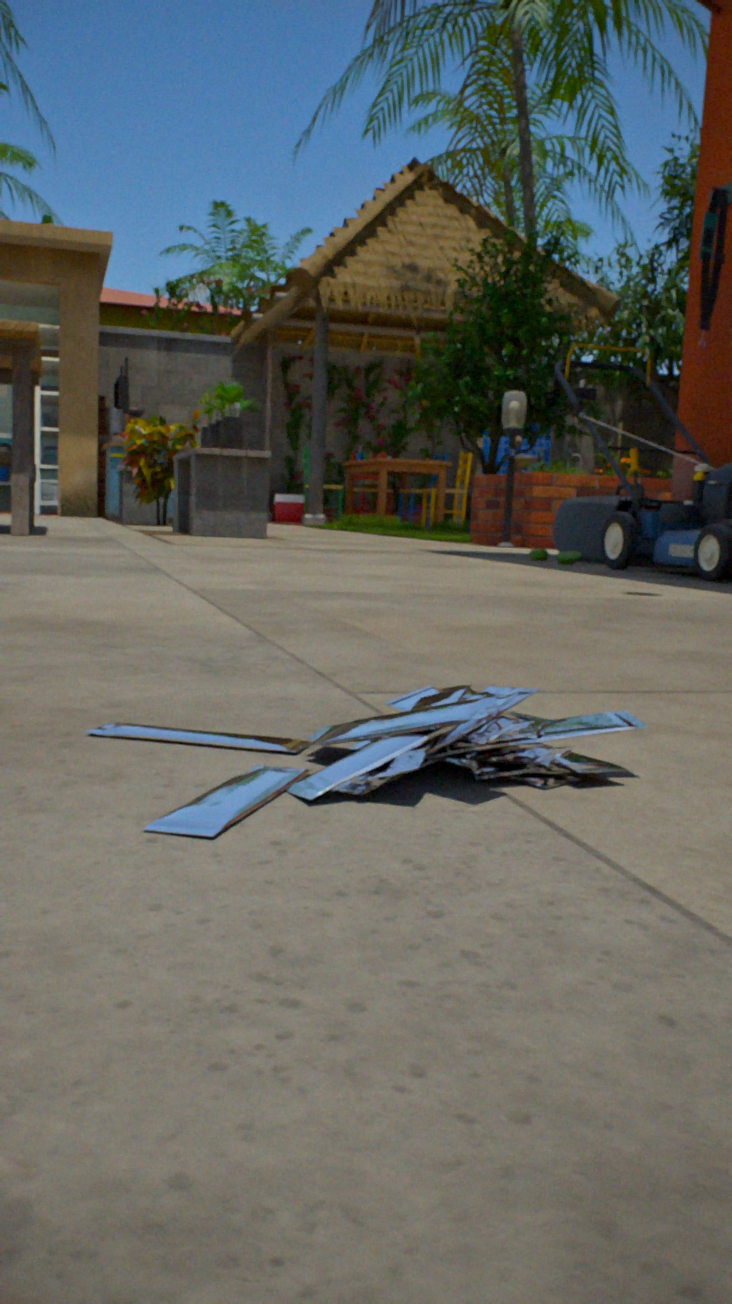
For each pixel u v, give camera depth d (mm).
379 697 965
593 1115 301
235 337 13953
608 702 993
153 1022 343
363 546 5198
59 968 379
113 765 674
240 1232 246
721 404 4465
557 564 4138
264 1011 353
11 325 4499
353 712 887
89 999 357
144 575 2468
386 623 1623
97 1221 248
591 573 3518
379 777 621
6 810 568
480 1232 250
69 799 593
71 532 5514
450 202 11928
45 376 13361
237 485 5756
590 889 484
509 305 9392
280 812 585
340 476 14564
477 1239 248
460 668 1173
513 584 2739
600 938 428
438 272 11031
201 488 5709
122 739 749
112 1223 248
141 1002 356
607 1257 244
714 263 4338
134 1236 244
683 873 513
